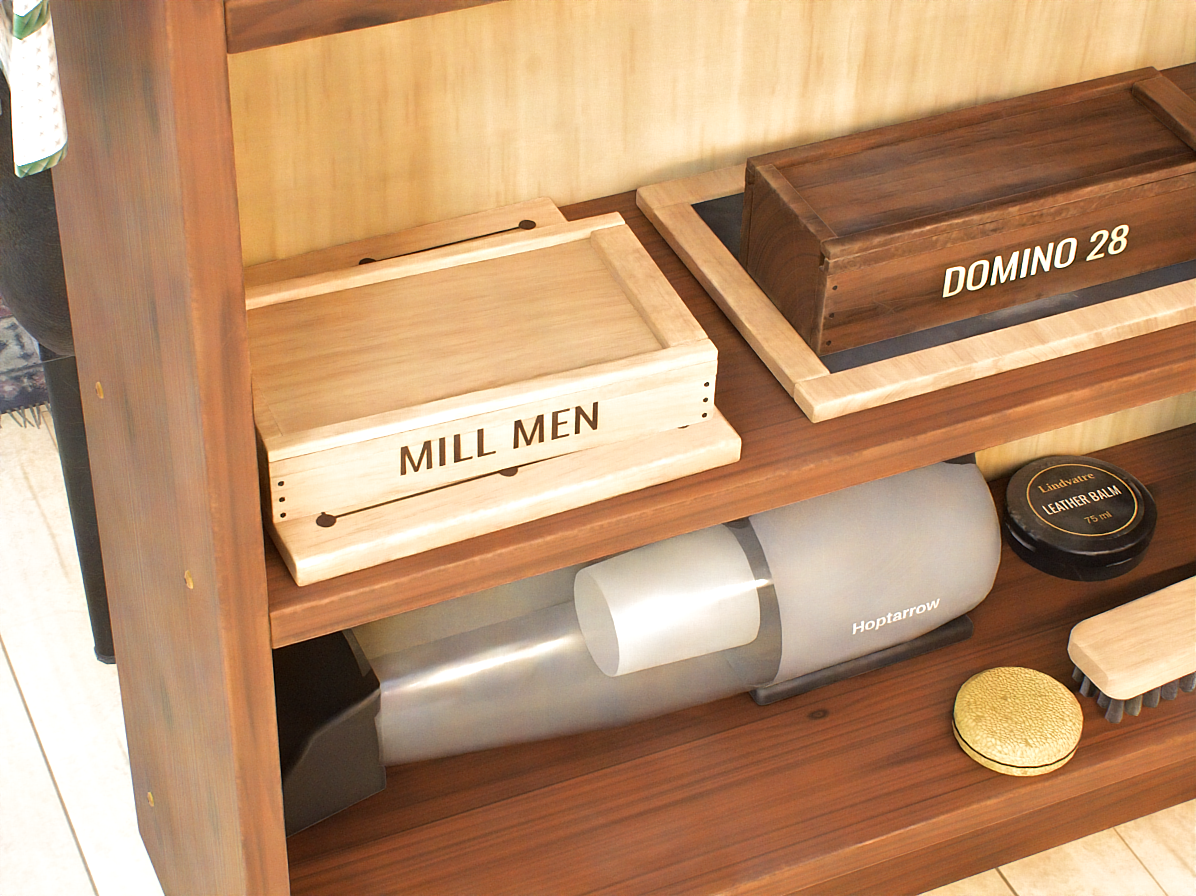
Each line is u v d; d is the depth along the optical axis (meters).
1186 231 1.039
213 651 0.895
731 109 1.088
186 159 0.745
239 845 0.946
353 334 0.940
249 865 0.950
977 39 1.124
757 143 1.107
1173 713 1.189
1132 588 1.256
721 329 1.014
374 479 0.901
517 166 1.058
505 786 1.140
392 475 0.903
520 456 0.922
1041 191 0.995
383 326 0.944
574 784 1.142
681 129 1.083
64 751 1.254
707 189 1.077
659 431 0.943
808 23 1.077
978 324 1.012
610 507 0.927
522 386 0.907
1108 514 1.262
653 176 1.093
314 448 0.881
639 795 1.138
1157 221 1.027
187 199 0.754
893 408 0.978
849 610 1.140
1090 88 1.058
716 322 1.018
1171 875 1.213
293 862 1.101
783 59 1.084
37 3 0.737
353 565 0.892
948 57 1.123
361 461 0.893
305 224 1.029
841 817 1.131
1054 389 0.990
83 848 1.205
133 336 0.888
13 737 1.260
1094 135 1.042
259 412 0.891
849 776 1.151
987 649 1.219
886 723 1.178
